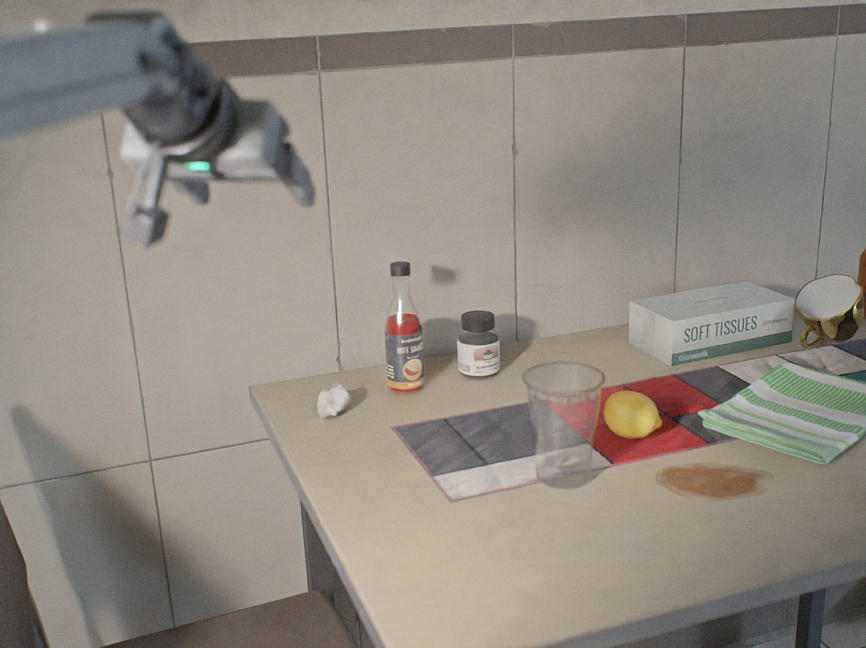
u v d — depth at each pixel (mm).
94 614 1538
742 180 1714
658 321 1518
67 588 1511
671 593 959
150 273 1416
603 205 1635
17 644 1014
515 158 1557
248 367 1507
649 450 1244
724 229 1731
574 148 1587
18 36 469
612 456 1233
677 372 1483
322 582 1543
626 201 1648
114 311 1415
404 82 1462
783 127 1711
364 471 1223
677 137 1646
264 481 1571
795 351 1541
